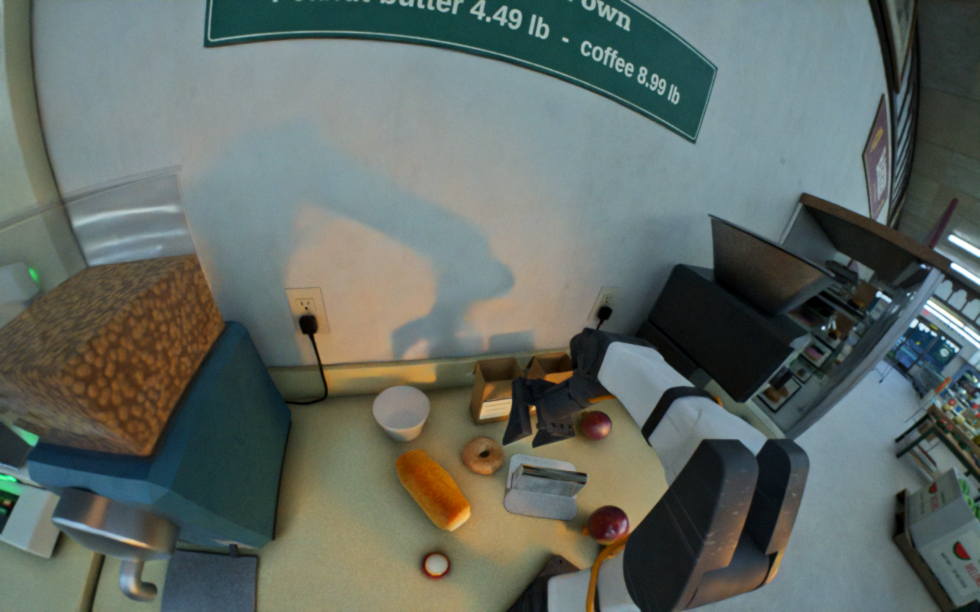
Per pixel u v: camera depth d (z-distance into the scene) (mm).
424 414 597
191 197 261
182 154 220
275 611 204
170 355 187
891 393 2739
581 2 238
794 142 501
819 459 1441
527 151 395
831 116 453
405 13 213
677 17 261
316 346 486
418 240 443
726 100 388
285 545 295
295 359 510
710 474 101
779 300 363
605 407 700
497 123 354
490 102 330
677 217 572
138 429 128
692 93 367
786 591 638
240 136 246
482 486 474
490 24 248
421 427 566
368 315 504
